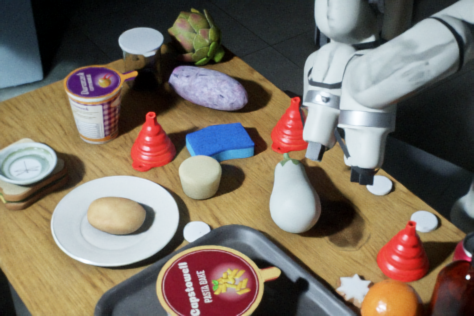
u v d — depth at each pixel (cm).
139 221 119.0
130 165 132.8
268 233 121.7
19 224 121.9
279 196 117.8
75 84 131.9
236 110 144.9
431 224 122.8
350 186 130.1
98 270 115.3
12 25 292.0
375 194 128.8
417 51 102.8
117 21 348.2
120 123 141.3
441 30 103.1
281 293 112.4
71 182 129.3
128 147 136.3
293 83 315.8
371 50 109.3
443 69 103.5
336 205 126.6
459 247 104.9
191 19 150.3
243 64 156.2
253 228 119.3
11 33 293.8
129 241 119.0
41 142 136.8
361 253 119.0
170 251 118.4
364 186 130.2
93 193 125.7
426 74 103.2
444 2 367.3
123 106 145.1
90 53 328.7
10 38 294.9
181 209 125.2
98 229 118.7
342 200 127.5
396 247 114.1
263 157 135.1
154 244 117.4
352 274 115.8
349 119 109.1
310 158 125.9
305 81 146.7
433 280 115.3
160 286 106.0
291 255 118.3
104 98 129.6
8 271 115.1
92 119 132.5
